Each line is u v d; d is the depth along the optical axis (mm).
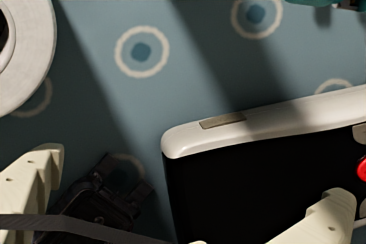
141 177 304
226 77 298
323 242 191
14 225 160
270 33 296
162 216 311
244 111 297
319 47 302
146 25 285
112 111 293
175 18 287
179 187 285
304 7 296
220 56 295
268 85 303
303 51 301
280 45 299
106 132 295
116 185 303
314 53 303
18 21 199
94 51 284
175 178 283
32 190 202
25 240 197
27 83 204
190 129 289
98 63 286
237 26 293
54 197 299
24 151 290
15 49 201
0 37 219
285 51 300
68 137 292
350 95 298
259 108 298
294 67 303
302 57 302
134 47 287
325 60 305
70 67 284
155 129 299
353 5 123
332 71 307
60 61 283
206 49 293
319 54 303
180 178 284
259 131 285
